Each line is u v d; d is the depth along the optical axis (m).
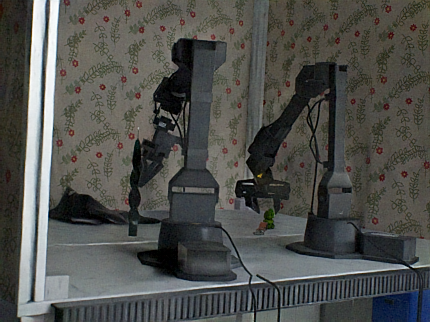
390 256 1.559
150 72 2.395
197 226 1.397
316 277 1.384
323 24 2.410
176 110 1.730
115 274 1.284
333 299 1.376
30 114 1.025
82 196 2.007
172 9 2.433
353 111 2.295
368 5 2.258
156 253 1.482
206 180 1.440
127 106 2.357
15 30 1.046
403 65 2.142
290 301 1.308
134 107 2.370
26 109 1.026
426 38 2.084
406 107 2.131
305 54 2.479
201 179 1.438
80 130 2.261
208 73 1.419
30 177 1.029
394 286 1.486
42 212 1.043
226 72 2.589
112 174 2.333
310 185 2.435
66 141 2.232
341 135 1.701
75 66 2.238
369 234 1.644
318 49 2.428
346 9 2.336
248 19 2.639
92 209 1.929
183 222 1.433
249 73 2.659
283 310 3.095
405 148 2.130
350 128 2.303
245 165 2.649
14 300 1.026
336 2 2.368
